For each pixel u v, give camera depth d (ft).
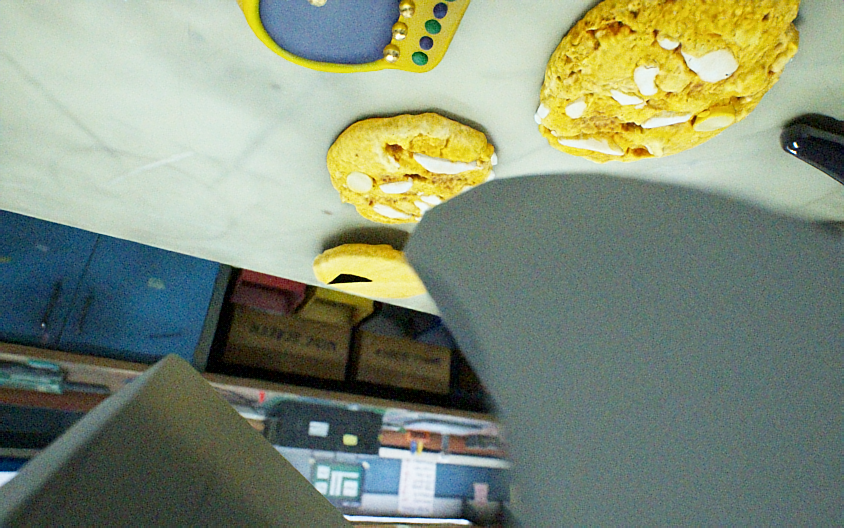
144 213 0.755
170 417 0.206
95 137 0.587
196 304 5.853
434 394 9.006
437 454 8.970
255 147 0.584
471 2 0.393
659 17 0.364
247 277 6.591
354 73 0.469
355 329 9.120
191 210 0.737
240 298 7.524
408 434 8.433
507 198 0.167
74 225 0.810
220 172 0.638
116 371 5.223
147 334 5.488
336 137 0.558
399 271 0.776
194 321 5.776
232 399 6.665
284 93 0.499
